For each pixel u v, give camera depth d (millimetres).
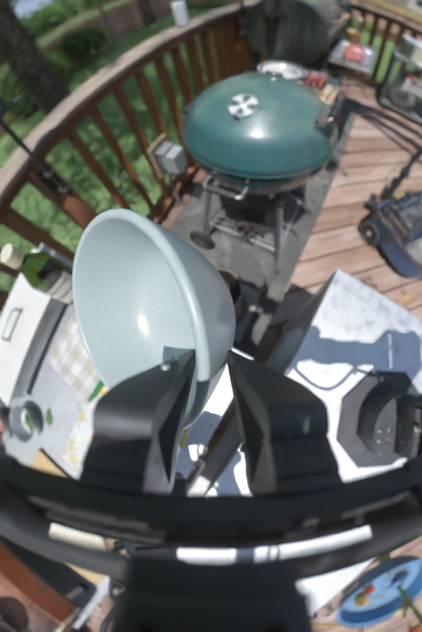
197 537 58
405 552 890
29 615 171
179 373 101
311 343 469
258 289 1415
